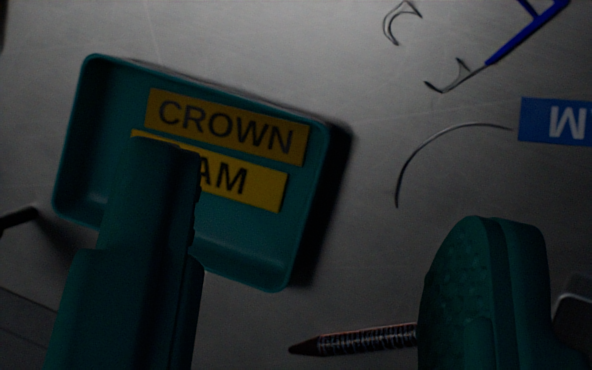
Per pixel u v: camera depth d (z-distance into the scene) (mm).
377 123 679
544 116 642
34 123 760
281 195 702
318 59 684
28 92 757
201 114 710
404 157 677
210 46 706
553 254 658
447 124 665
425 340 177
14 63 756
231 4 696
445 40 656
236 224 720
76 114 716
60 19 738
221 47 704
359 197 691
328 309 712
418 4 657
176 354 136
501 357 150
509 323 155
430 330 178
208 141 712
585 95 635
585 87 634
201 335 746
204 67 710
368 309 703
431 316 177
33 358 1870
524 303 158
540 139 646
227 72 706
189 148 718
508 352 151
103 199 749
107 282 139
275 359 731
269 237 713
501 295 158
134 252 143
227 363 744
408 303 693
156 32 717
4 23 753
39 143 761
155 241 146
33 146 763
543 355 151
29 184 770
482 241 166
